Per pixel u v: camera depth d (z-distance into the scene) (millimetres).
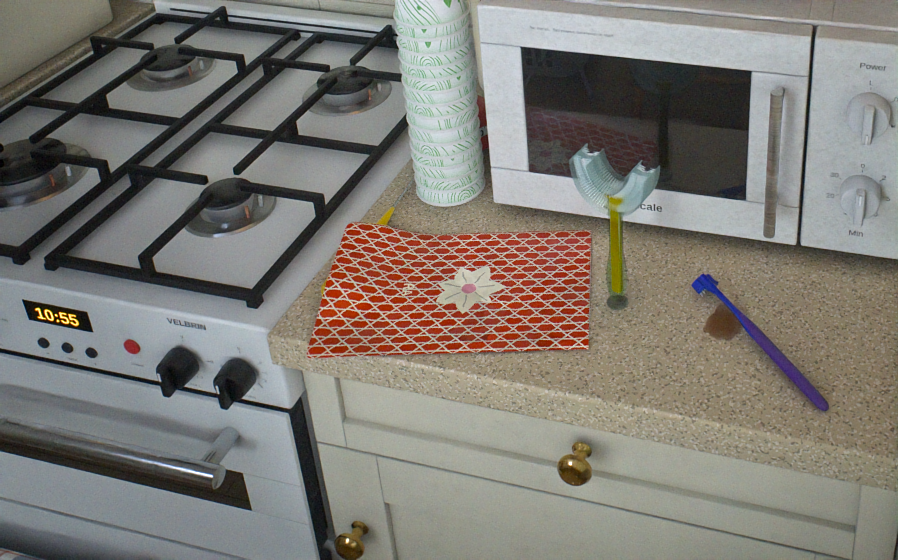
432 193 1120
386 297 984
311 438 1081
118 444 1014
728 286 998
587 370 900
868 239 1006
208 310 991
